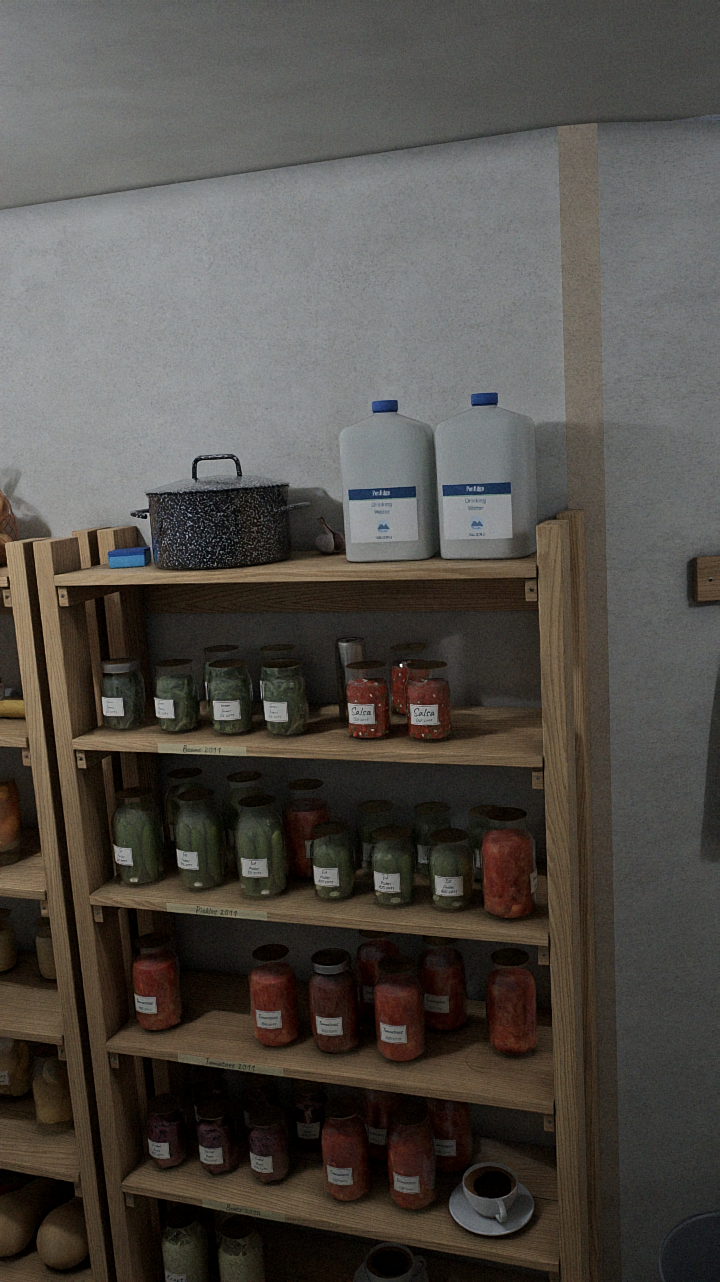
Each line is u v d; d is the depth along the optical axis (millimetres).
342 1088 2261
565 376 1852
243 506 1818
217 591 2132
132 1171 2132
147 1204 2198
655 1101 2099
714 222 1832
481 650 1989
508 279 1851
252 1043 2014
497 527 1708
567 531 1666
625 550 1904
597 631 1926
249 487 1814
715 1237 1962
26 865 2160
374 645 2054
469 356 1896
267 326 2003
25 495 2235
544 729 1667
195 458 1922
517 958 1916
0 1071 2368
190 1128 2255
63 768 1965
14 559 1915
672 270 1835
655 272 1831
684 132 1799
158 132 1680
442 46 1383
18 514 2249
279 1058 1960
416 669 1768
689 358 1864
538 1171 2060
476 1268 2222
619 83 1578
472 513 1718
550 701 1656
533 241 1827
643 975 2050
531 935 1733
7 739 1988
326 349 1976
